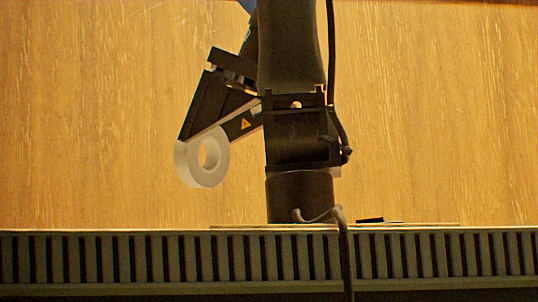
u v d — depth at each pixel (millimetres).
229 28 2129
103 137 2022
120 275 1035
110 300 1067
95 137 2018
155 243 1049
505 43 2267
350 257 1064
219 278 1058
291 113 1260
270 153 1259
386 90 2179
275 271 1072
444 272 1113
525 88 2255
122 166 2019
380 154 2147
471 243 1127
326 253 1091
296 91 1255
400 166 2151
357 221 1219
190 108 1497
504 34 2271
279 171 1243
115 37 2069
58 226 1966
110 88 2045
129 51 2070
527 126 2237
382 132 2158
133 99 2052
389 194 2133
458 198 2166
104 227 1986
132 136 2036
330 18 1248
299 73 1254
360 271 1096
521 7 2295
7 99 1993
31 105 2002
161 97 2066
